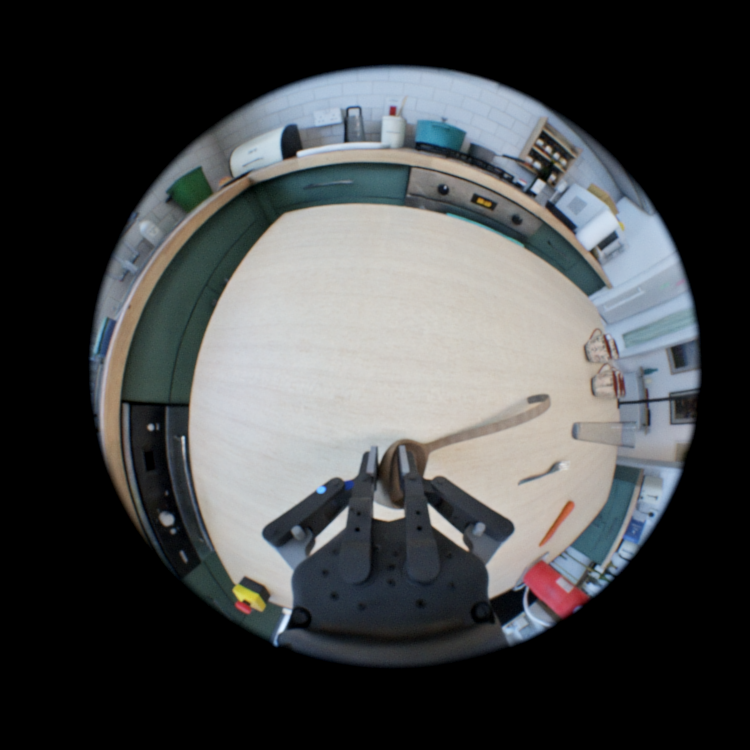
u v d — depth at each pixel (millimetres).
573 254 342
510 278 284
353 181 274
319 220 271
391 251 254
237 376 172
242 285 208
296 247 240
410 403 194
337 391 188
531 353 238
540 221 277
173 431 131
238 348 182
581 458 200
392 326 215
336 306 214
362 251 247
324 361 194
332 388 188
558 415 217
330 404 183
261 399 171
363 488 73
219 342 178
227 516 103
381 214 293
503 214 320
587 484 181
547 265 365
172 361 151
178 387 170
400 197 360
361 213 289
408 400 195
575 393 237
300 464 159
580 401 235
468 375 211
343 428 178
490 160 230
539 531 147
